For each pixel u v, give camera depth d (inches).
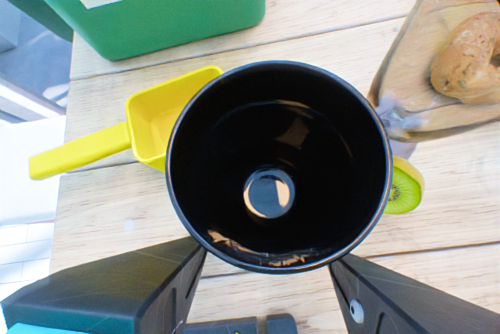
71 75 8.86
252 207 6.57
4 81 27.88
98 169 7.63
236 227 4.88
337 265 3.02
